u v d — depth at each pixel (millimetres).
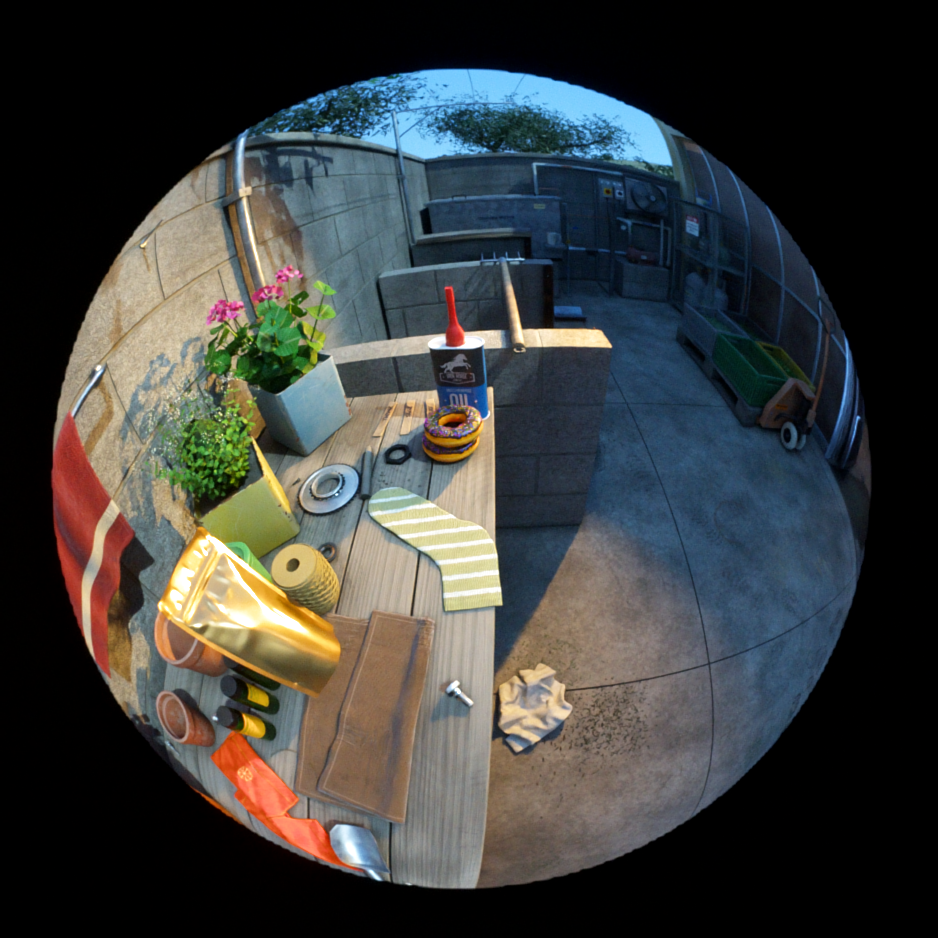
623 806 660
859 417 996
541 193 3041
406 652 430
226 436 457
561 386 1012
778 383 1617
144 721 252
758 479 1501
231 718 276
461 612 467
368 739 348
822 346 1323
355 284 1446
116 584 295
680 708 884
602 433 1863
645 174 2530
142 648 368
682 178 2291
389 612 472
